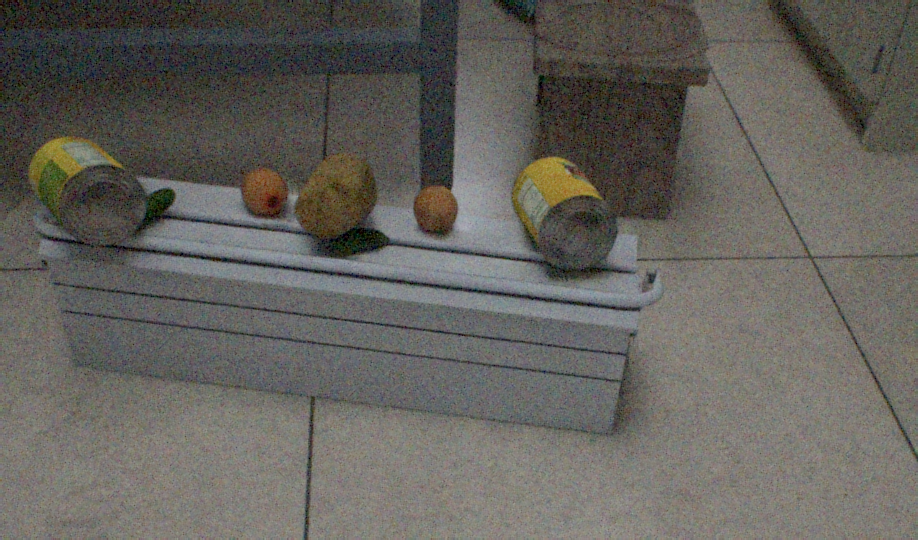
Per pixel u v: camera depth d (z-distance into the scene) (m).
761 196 1.393
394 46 1.189
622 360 0.977
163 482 0.967
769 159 1.466
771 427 1.068
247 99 1.506
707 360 1.139
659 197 1.320
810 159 1.472
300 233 1.083
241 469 0.984
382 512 0.956
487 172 1.398
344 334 0.998
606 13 1.277
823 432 1.067
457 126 1.483
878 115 1.458
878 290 1.252
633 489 0.994
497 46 1.680
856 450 1.050
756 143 1.497
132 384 1.060
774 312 1.209
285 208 1.053
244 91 1.523
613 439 1.042
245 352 1.030
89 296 1.006
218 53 1.166
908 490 1.014
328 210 0.938
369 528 0.941
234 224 1.019
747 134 1.515
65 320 1.032
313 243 1.003
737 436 1.055
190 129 1.435
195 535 0.924
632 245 1.041
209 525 0.933
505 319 0.961
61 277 0.994
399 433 1.031
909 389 1.123
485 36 1.705
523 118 1.512
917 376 1.140
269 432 1.022
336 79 1.566
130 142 1.401
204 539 0.922
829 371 1.138
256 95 1.516
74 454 0.986
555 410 1.031
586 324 0.950
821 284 1.255
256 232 1.011
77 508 0.939
